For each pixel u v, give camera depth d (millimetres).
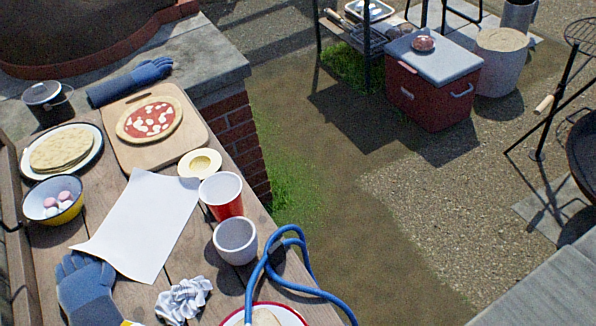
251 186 2103
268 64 3096
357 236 2046
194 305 911
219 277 963
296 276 942
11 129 1559
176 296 906
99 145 1288
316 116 2657
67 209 1073
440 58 2303
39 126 1551
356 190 2232
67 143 1295
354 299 1838
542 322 178
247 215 1070
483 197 2112
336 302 897
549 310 179
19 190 1206
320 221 2128
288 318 867
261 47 3259
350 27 2796
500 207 2062
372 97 2717
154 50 1814
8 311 894
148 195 1152
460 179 2202
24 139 1378
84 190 1194
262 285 937
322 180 2305
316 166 2378
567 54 2779
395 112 2577
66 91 1683
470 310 1750
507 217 2020
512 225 1989
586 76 2616
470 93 2364
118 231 1082
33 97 1458
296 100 2784
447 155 2321
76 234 1092
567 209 2007
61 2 1619
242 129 1873
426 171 2263
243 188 1131
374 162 2348
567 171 2158
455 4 3342
